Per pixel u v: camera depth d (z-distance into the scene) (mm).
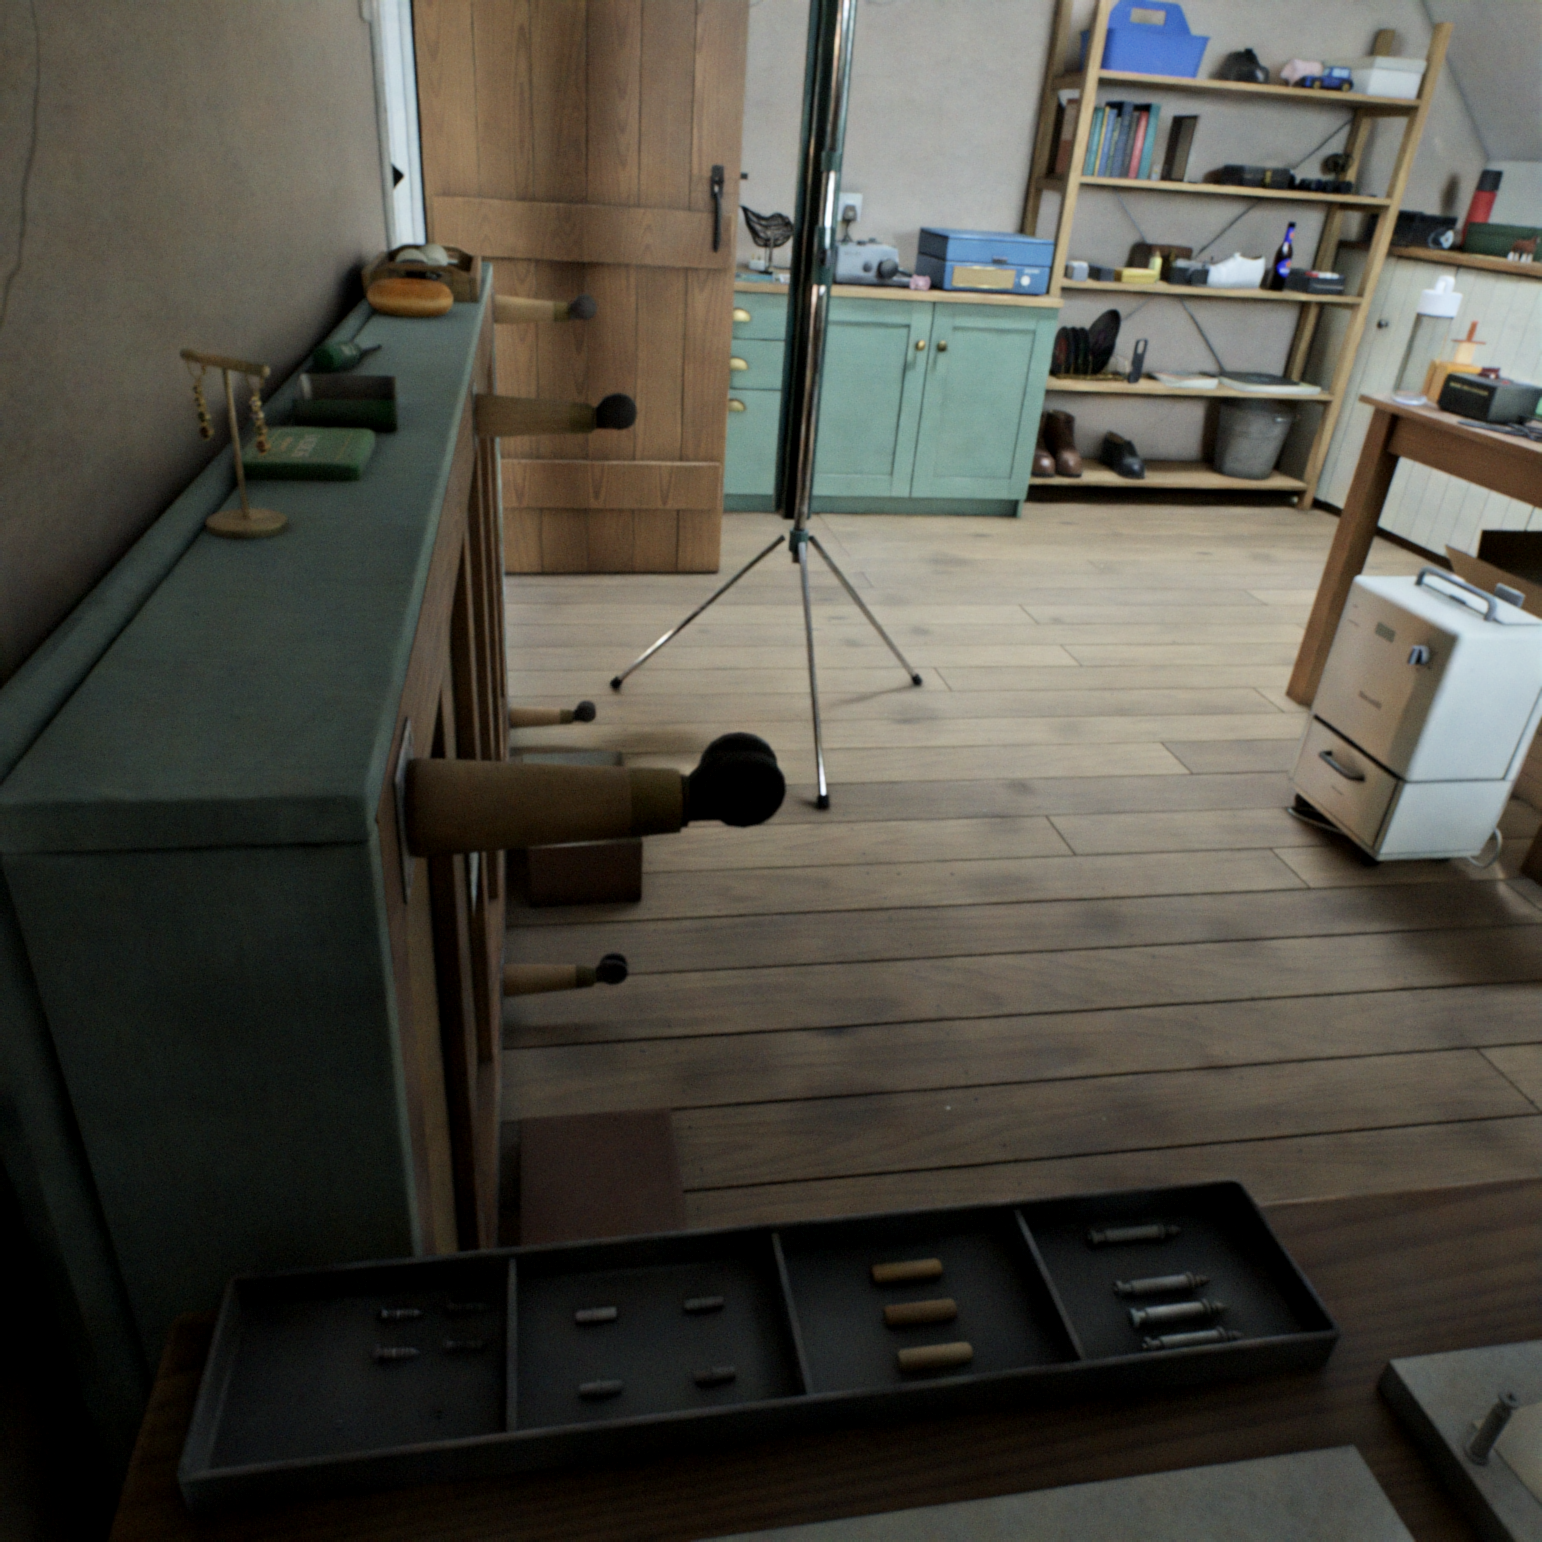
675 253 2973
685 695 2680
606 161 2861
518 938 1838
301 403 878
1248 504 4606
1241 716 2784
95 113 693
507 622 3000
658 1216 1342
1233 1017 1783
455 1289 480
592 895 1922
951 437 4003
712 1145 1486
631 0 2712
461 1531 402
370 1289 473
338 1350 454
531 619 3029
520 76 2739
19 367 581
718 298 3068
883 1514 400
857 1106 1564
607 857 1892
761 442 3891
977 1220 518
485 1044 1424
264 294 1124
